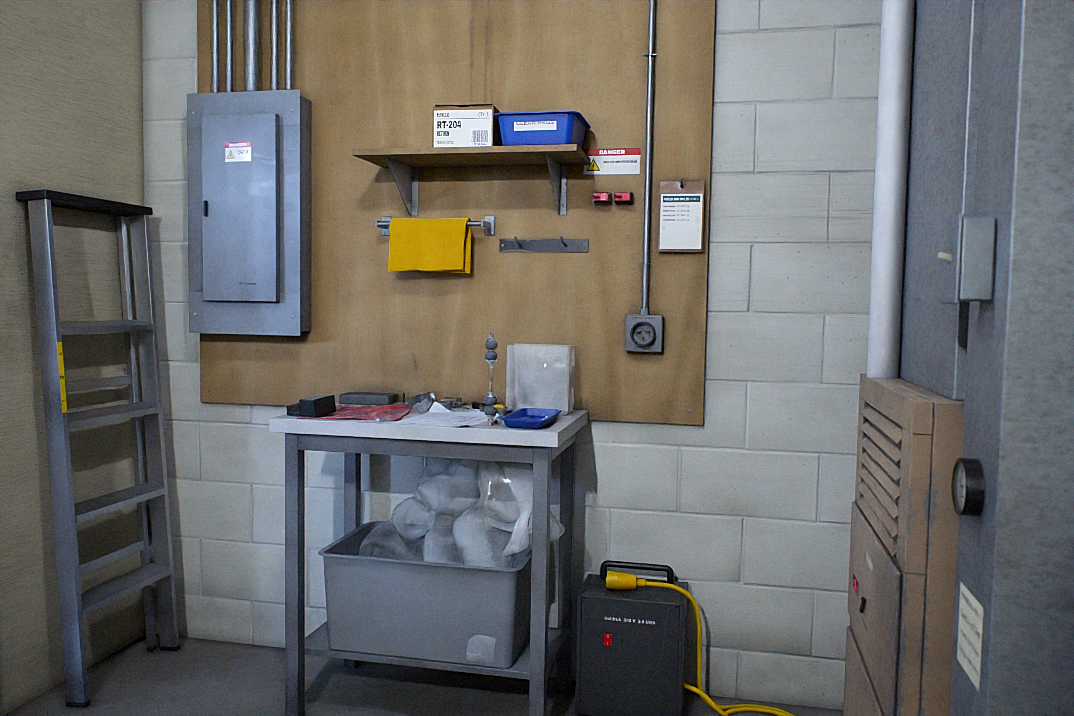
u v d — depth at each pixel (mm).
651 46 2517
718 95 2530
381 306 2774
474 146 2432
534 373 2679
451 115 2485
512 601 2310
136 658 2838
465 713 2497
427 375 2755
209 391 2923
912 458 1286
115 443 2854
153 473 2874
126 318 2827
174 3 2888
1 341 2394
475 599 2325
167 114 2918
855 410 2500
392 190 2743
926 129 1523
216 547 2977
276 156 2691
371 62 2733
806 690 2577
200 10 2849
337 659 2857
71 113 2620
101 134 2747
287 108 2695
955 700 1223
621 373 2621
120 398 2871
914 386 1515
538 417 2441
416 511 2810
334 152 2778
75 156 2642
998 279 1087
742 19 2503
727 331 2565
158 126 2928
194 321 2810
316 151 2791
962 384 1284
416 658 2382
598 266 2617
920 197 1554
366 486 2843
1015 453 1058
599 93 2585
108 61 2768
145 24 2915
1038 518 1057
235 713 2474
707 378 2585
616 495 2665
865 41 2436
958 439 1271
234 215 2727
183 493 2992
